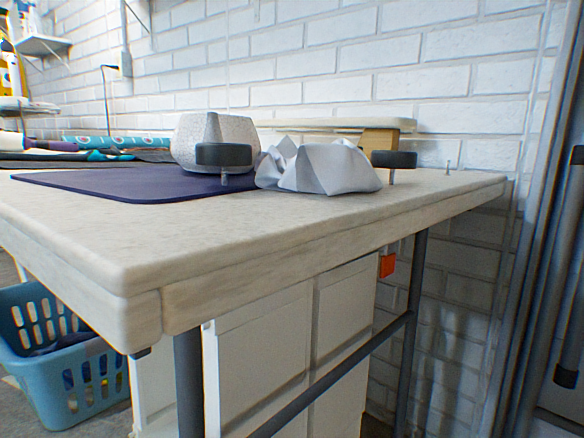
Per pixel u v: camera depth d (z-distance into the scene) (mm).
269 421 453
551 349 600
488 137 745
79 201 300
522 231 622
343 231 282
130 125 1740
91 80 1945
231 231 220
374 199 357
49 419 946
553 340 598
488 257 778
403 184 490
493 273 777
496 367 653
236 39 1173
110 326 160
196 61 1327
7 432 968
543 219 572
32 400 962
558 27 640
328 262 269
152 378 729
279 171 403
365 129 813
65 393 939
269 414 555
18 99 1387
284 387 571
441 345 882
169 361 752
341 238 277
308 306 579
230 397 485
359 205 321
